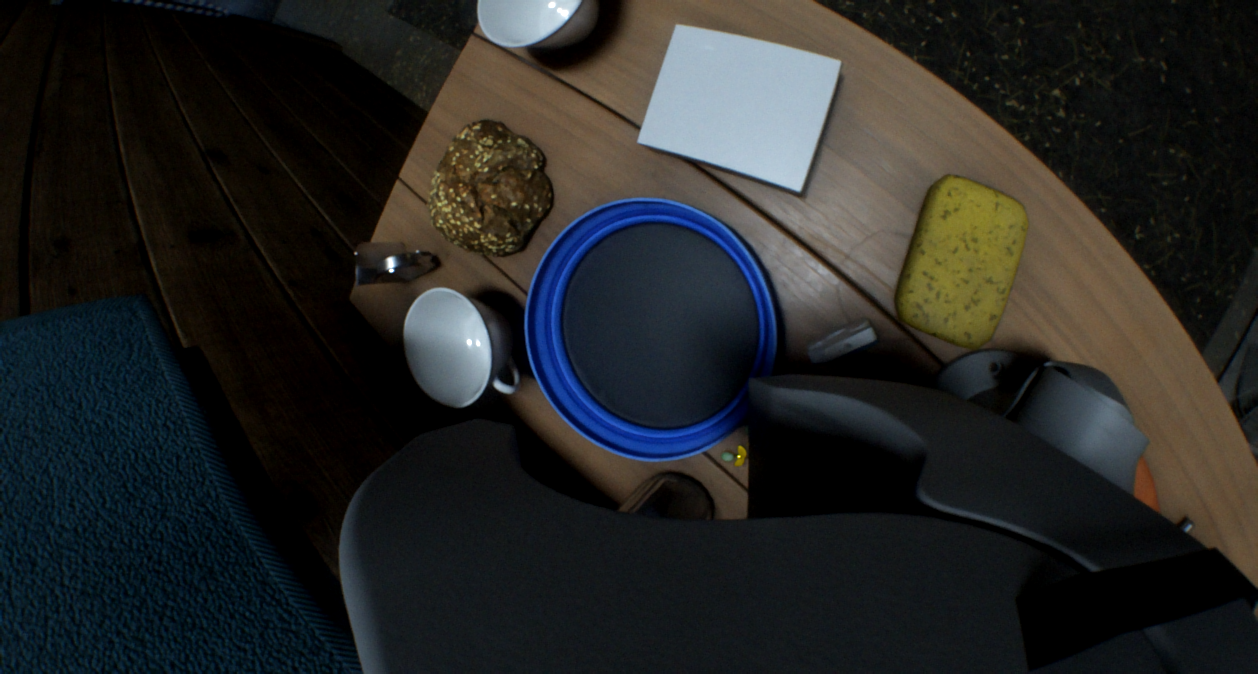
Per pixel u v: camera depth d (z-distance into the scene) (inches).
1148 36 21.48
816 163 11.11
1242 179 18.46
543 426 16.10
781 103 10.31
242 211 19.96
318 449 13.50
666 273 13.18
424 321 15.07
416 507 2.00
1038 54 29.02
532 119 14.41
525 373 16.06
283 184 24.26
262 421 12.85
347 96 46.30
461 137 14.44
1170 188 24.45
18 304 8.25
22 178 10.56
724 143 11.10
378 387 17.25
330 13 68.48
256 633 5.53
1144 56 22.53
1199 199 22.56
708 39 10.72
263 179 23.33
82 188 13.22
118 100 19.22
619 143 13.32
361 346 18.38
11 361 4.92
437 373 15.39
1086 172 29.32
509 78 14.53
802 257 11.70
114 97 19.12
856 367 11.51
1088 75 26.80
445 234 15.33
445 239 16.72
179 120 22.22
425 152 16.57
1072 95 28.29
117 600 4.30
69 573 3.93
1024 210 8.08
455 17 56.48
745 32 11.16
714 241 12.47
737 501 13.52
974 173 9.34
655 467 14.51
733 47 10.50
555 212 14.59
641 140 12.00
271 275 18.40
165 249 14.82
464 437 3.32
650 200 11.83
